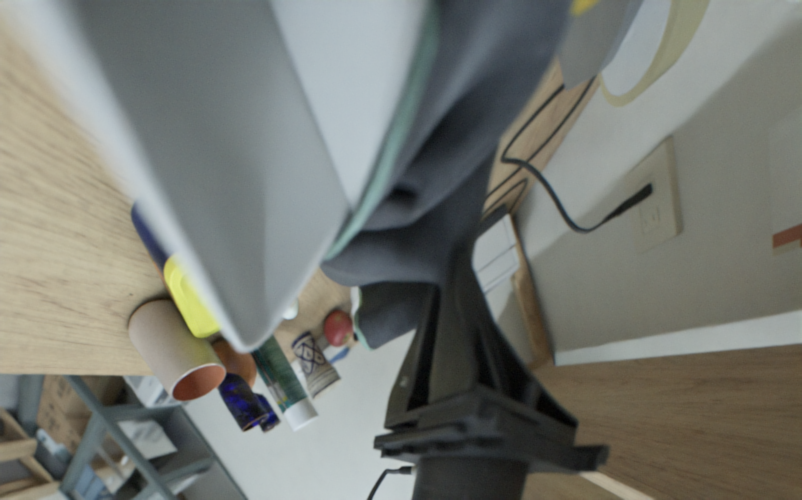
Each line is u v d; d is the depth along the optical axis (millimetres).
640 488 198
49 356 228
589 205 419
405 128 68
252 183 89
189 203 87
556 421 120
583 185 414
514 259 516
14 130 114
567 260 508
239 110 84
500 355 123
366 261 115
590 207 419
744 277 286
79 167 135
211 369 310
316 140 87
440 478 126
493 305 713
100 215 158
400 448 148
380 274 119
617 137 343
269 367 391
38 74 105
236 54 80
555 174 453
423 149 89
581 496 554
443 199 105
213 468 1516
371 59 60
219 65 80
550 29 67
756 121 236
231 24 78
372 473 1118
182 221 83
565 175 436
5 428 1298
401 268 113
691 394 260
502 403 96
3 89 104
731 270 293
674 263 342
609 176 372
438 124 89
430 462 133
